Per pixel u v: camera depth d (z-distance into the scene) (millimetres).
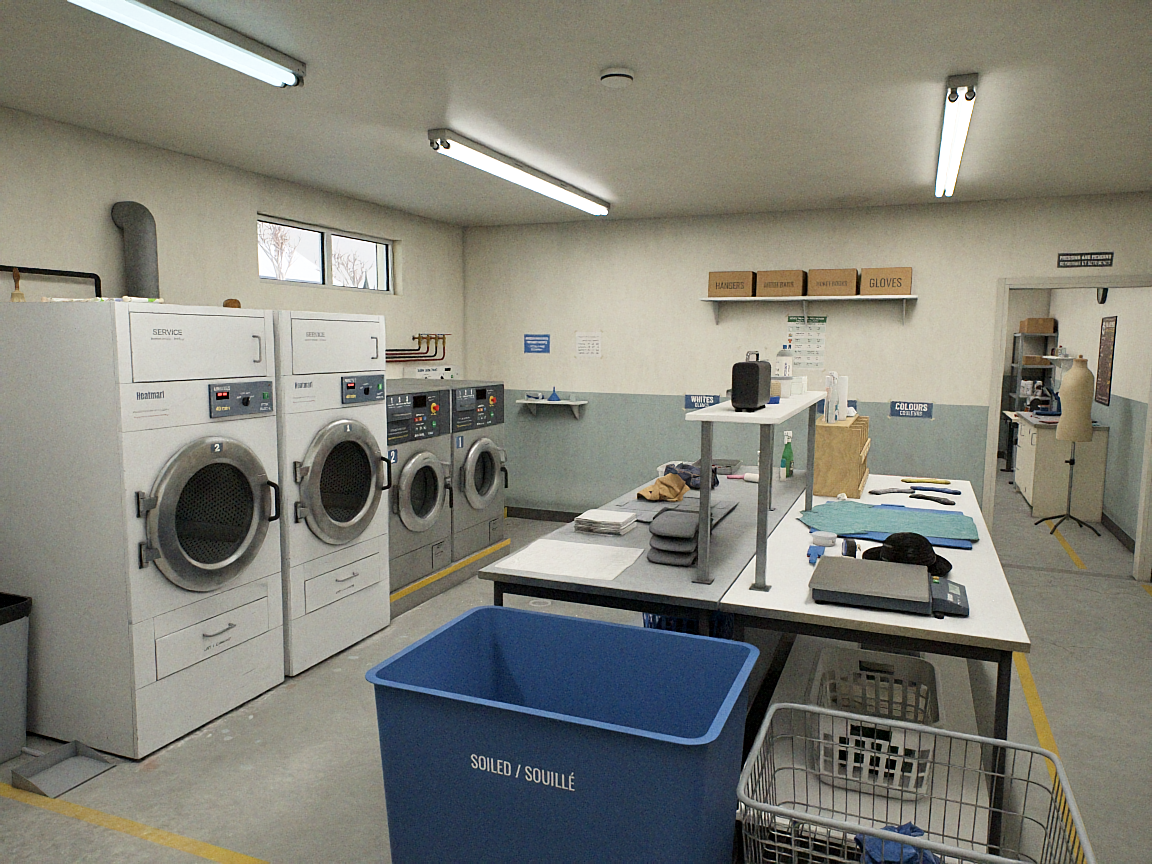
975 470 6218
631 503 3807
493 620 2665
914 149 4439
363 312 6324
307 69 3206
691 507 3729
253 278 5269
